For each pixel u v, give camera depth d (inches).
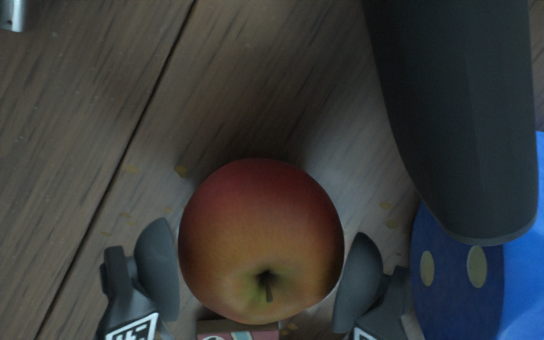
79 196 11.36
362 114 11.00
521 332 9.22
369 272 9.29
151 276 9.11
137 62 10.01
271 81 10.44
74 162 10.95
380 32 8.19
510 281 9.07
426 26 6.86
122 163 11.09
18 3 8.65
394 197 12.14
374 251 9.57
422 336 14.57
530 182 8.17
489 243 8.62
